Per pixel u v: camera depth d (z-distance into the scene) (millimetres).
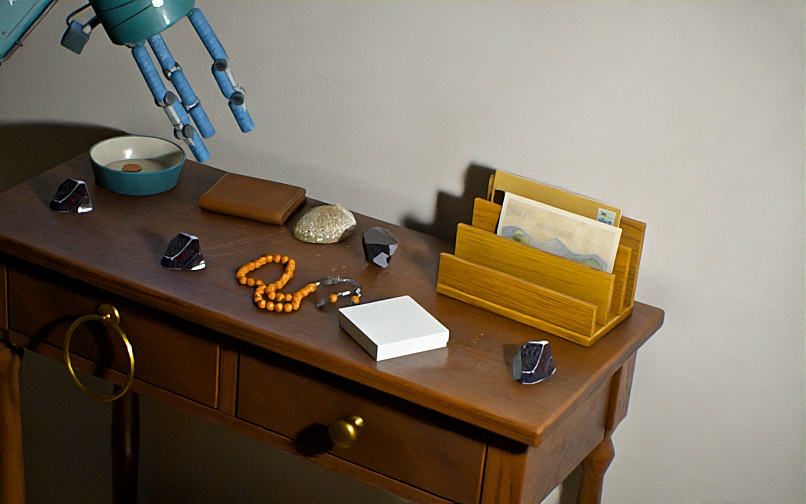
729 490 2135
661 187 2031
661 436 2159
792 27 1876
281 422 2022
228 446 2569
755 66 1915
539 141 2095
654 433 2162
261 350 1997
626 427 2181
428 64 2139
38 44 2473
